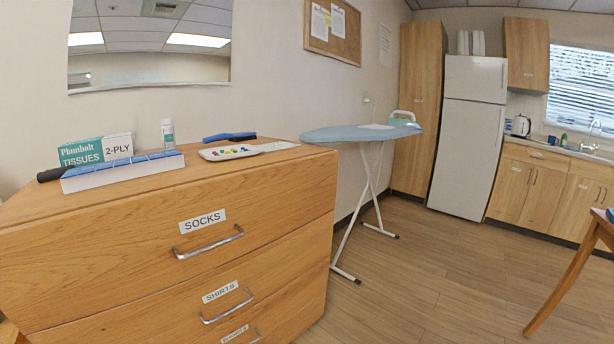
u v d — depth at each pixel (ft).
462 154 5.334
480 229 5.016
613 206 1.920
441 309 2.762
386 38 5.444
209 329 1.273
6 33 0.565
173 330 1.048
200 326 1.210
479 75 4.469
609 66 2.021
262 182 1.399
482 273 3.350
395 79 6.402
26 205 0.549
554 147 3.265
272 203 1.504
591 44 2.291
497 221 4.987
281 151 1.876
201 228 1.130
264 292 1.643
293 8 2.955
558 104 3.806
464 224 5.404
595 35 2.089
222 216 1.221
